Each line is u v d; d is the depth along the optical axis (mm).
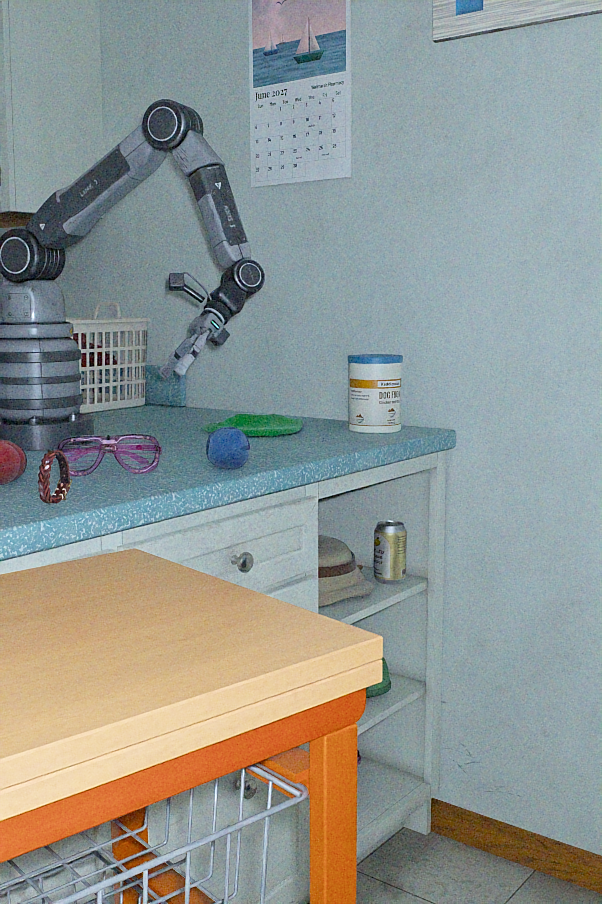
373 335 2041
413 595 2022
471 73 1827
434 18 1844
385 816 1904
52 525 1148
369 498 2061
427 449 1840
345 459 1624
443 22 1833
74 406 1741
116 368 2487
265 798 1544
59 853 1209
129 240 2468
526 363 1833
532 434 1844
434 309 1943
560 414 1804
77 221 1647
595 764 1845
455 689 2024
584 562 1810
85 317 2612
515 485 1880
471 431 1925
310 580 1586
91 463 1546
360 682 703
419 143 1916
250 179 2196
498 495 1905
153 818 1338
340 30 1989
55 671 648
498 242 1838
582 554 1810
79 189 1634
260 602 797
